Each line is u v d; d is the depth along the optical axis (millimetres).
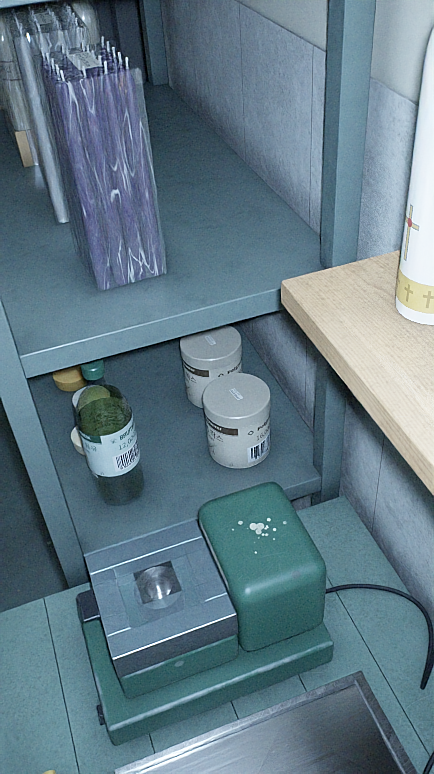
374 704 799
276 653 893
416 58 687
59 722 905
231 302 856
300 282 621
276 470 1150
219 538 863
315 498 1192
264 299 870
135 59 2420
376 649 951
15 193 1117
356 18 691
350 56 713
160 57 1430
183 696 859
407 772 744
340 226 839
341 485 1203
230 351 1202
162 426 1245
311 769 759
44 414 1288
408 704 893
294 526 867
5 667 966
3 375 802
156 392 1314
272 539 854
